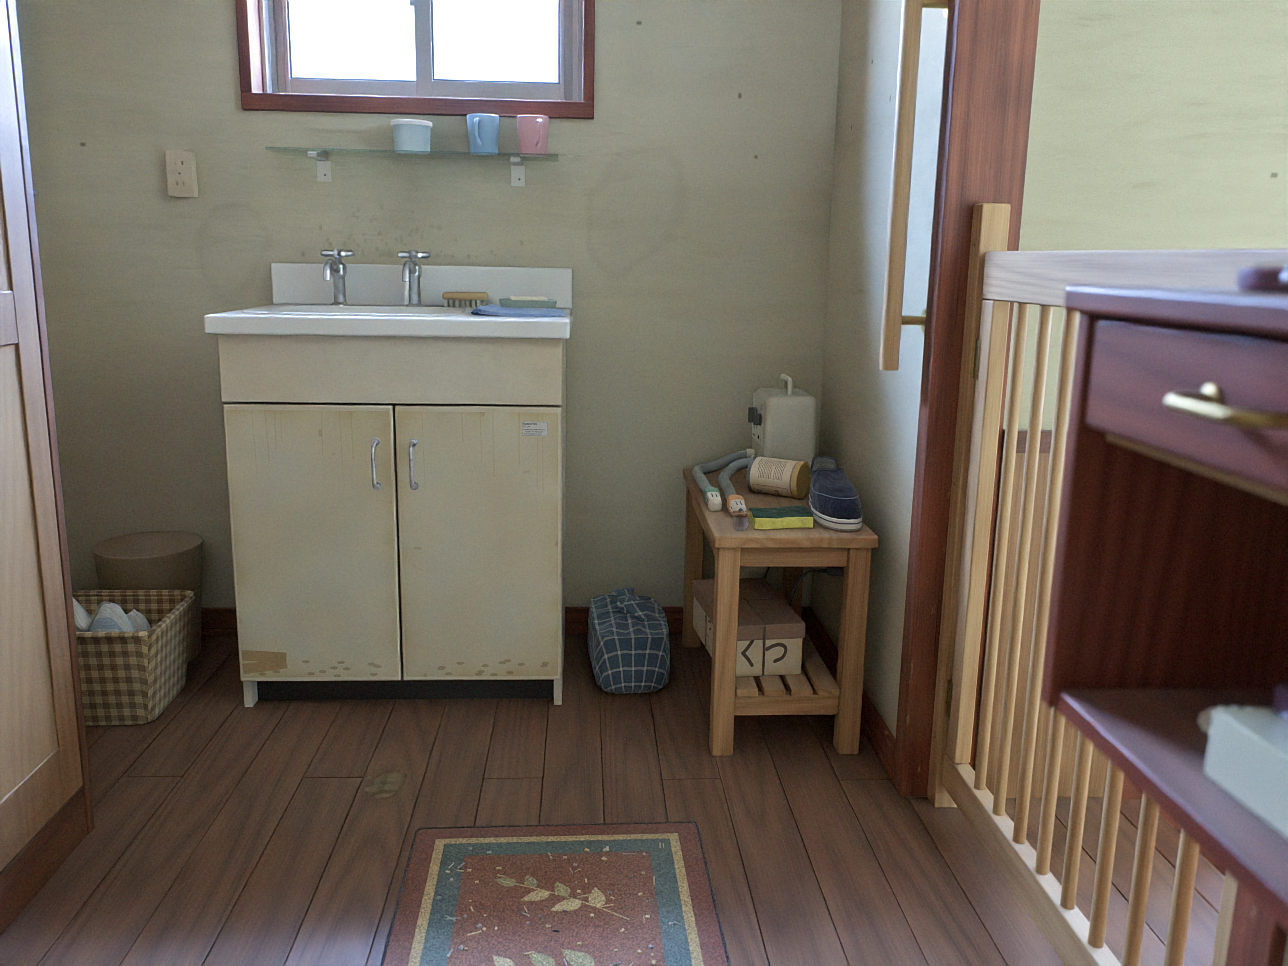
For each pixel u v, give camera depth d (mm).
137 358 2351
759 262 2386
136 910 1449
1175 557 728
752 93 2310
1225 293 536
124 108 2243
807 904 1489
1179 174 1605
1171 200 1612
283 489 1992
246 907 1460
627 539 2501
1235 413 492
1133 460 711
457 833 1646
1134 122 1585
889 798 1788
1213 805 585
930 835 1675
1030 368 1653
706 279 2387
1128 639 738
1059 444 1345
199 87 2243
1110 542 723
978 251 1574
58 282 2308
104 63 2223
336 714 2073
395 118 2279
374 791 1778
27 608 1453
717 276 2387
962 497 1648
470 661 2084
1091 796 1805
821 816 1726
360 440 1982
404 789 1788
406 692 2147
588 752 1934
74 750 1582
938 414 1658
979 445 1586
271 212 2304
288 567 2024
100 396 2363
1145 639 739
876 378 1996
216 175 2281
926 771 1784
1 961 1340
